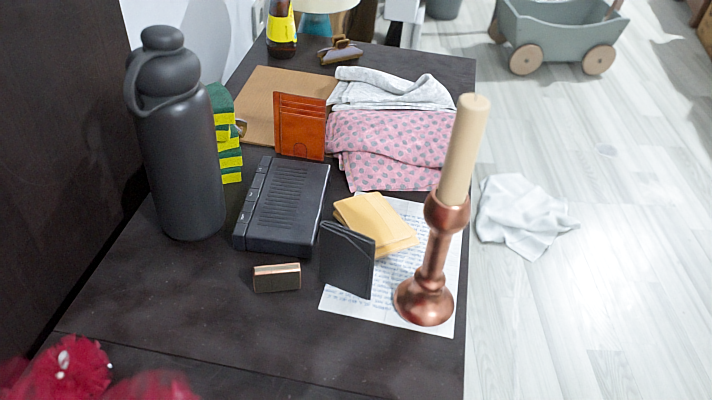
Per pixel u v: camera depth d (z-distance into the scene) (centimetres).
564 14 253.7
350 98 90.8
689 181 194.0
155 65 55.2
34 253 64.6
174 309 64.7
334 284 68.2
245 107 95.6
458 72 110.5
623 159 201.0
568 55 239.4
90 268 76.8
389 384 59.5
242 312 65.0
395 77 99.8
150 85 55.9
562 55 239.1
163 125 58.7
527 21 226.2
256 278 65.0
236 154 78.8
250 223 71.4
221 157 78.3
